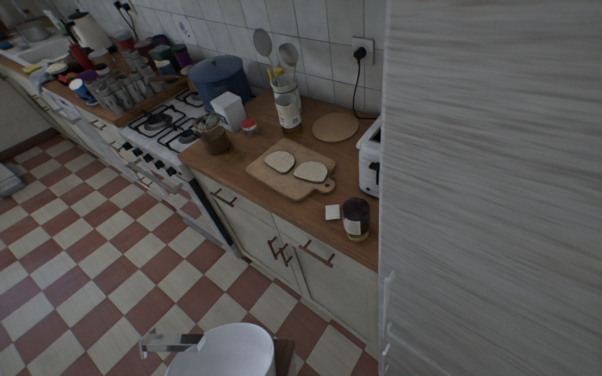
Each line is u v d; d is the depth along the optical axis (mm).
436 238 509
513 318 526
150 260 2053
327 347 1525
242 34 1449
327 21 1122
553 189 339
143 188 2559
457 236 475
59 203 2585
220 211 1517
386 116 406
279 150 1168
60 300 1965
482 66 301
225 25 1484
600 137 285
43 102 2513
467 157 373
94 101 1655
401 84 363
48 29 2657
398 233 568
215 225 1615
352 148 1136
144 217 2330
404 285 687
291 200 1001
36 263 2194
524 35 268
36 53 2389
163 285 1910
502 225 410
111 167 2819
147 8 1816
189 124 1519
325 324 1596
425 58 327
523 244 411
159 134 1496
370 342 1352
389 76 366
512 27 270
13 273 2168
